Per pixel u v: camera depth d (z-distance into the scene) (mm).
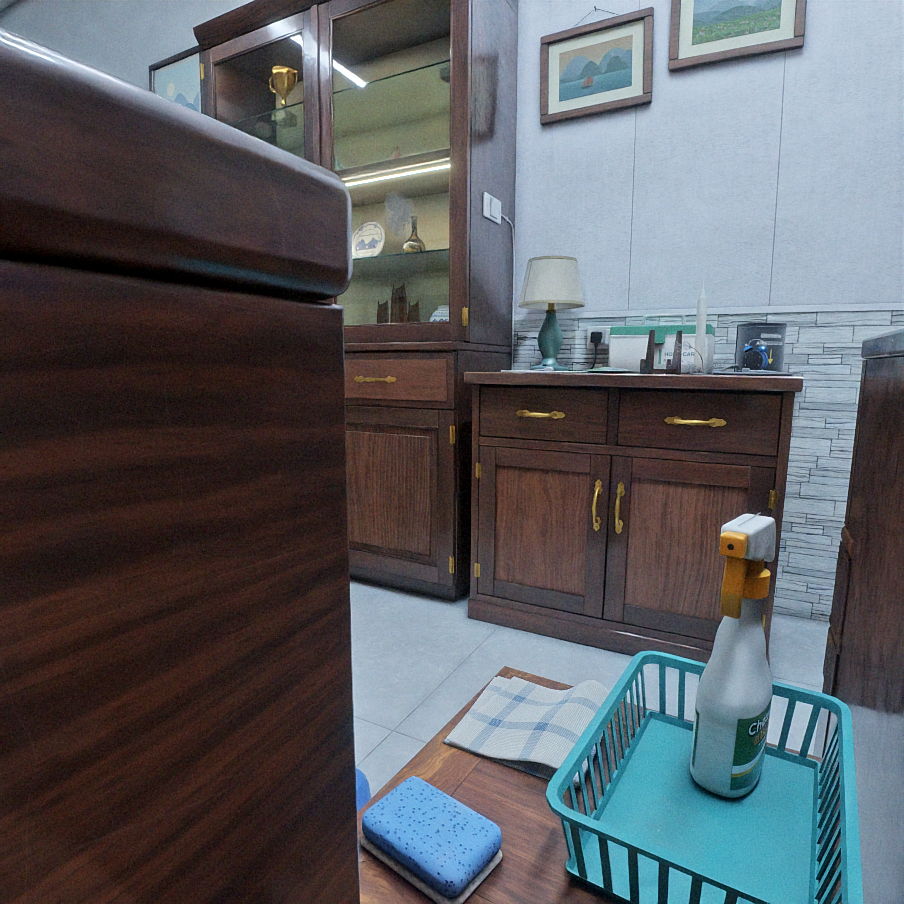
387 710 1215
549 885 372
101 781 92
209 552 108
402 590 1876
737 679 433
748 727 429
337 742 149
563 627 1526
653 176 1699
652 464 1365
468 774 478
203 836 112
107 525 90
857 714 618
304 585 133
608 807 436
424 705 1235
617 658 1438
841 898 303
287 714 131
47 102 74
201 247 98
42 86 73
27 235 75
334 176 127
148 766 100
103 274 87
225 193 100
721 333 1670
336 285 131
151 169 88
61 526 84
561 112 1781
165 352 97
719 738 436
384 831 384
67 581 85
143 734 98
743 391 1647
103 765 92
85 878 90
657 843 401
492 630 1593
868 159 1445
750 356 1448
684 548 1362
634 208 1738
